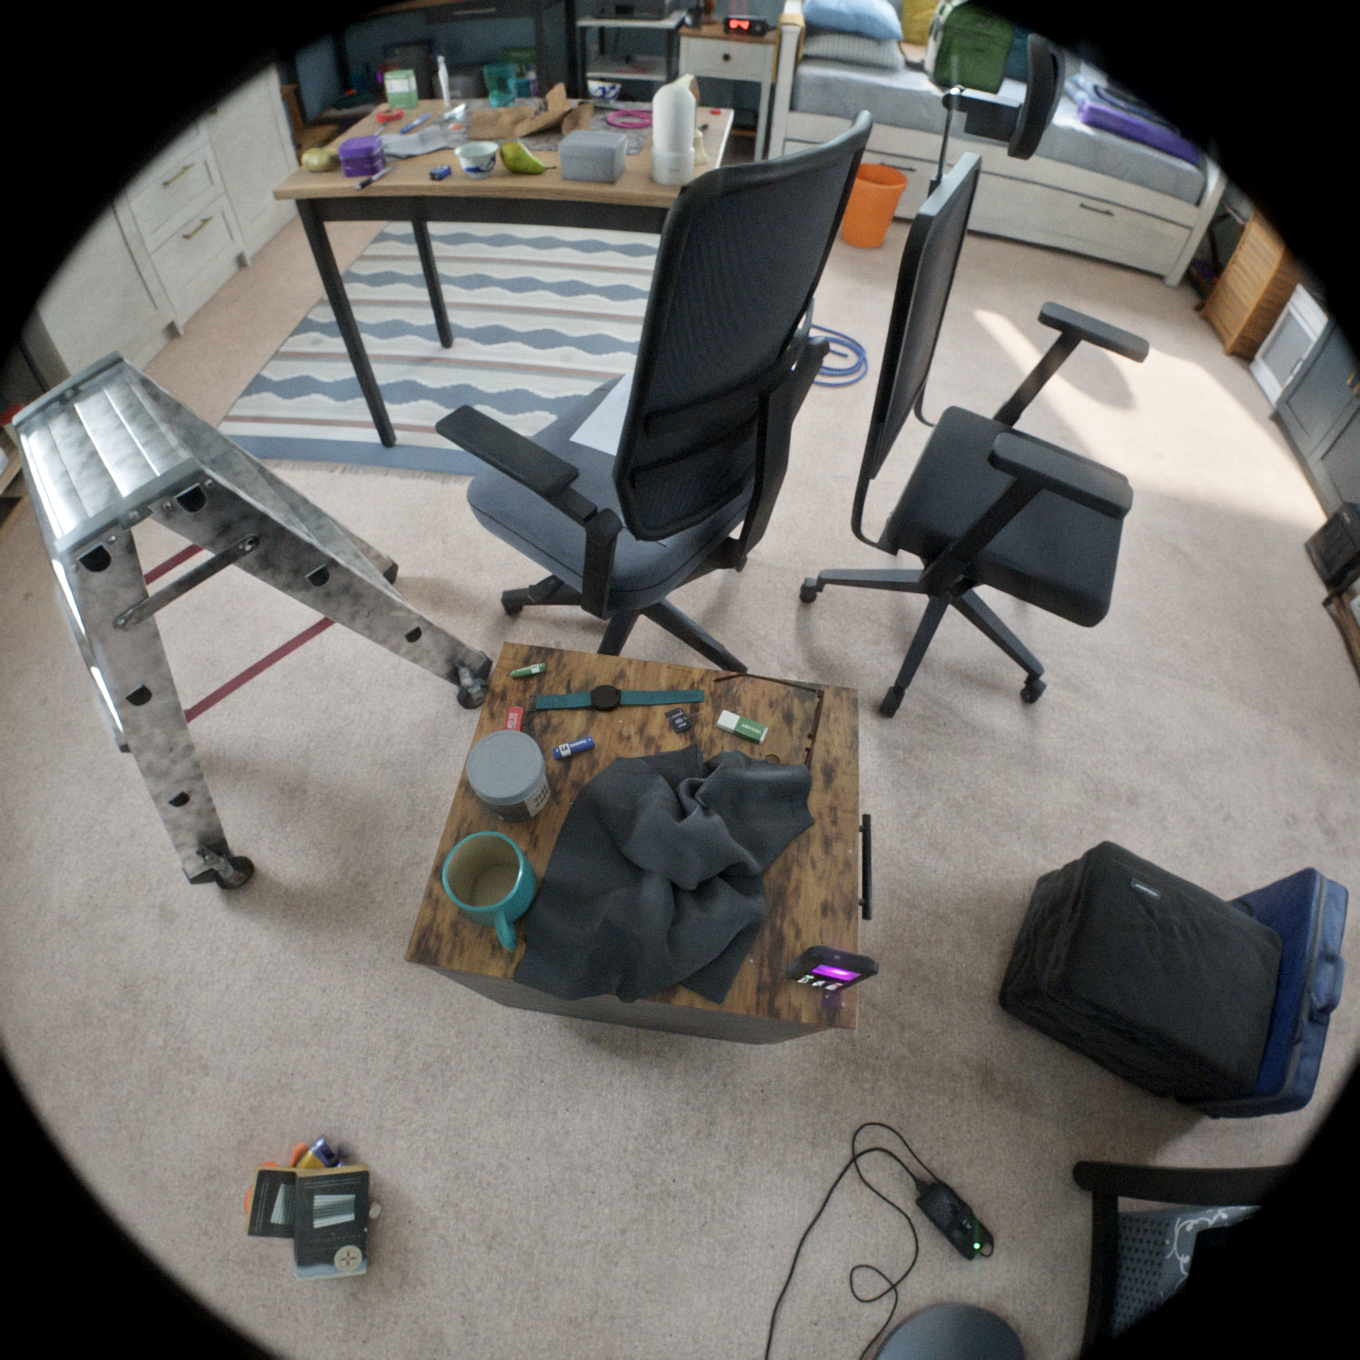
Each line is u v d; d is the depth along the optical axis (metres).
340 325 1.548
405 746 1.423
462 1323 0.922
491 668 1.531
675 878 0.678
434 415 1.969
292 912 1.236
